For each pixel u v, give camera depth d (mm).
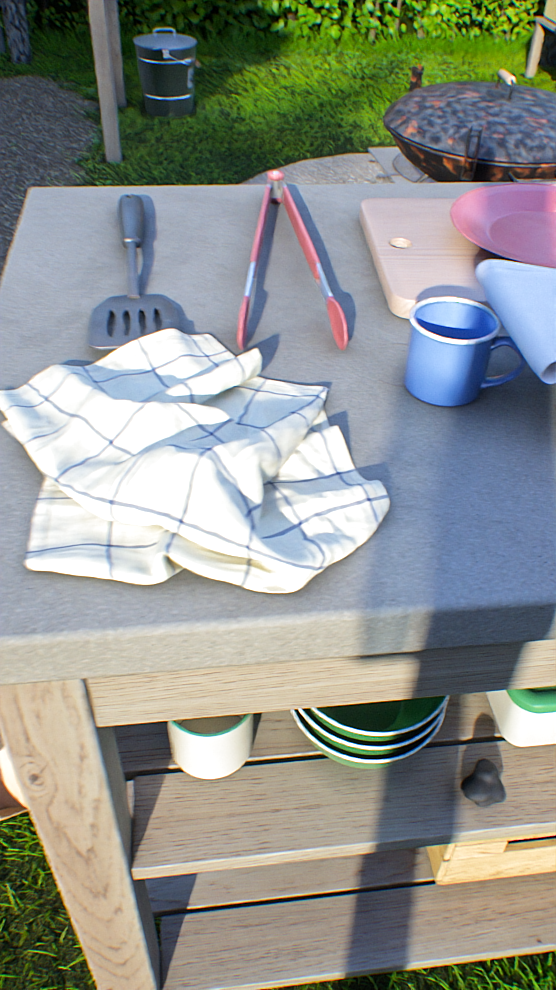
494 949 939
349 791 730
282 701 528
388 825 707
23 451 513
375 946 937
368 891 999
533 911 973
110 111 3180
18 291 673
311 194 859
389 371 600
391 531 470
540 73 4665
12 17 4253
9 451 513
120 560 436
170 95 3724
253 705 527
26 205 810
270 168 3330
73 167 3257
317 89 4211
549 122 2280
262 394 563
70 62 4448
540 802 728
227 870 997
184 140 3554
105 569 427
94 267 711
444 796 729
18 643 403
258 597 428
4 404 536
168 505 444
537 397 581
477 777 718
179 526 436
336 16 4956
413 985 1060
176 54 3607
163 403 502
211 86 4212
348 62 4619
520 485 506
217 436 501
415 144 2302
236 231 780
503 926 959
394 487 500
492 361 616
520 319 513
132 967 801
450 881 988
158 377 578
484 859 956
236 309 663
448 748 766
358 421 551
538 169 2230
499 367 610
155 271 709
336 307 623
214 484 429
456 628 440
